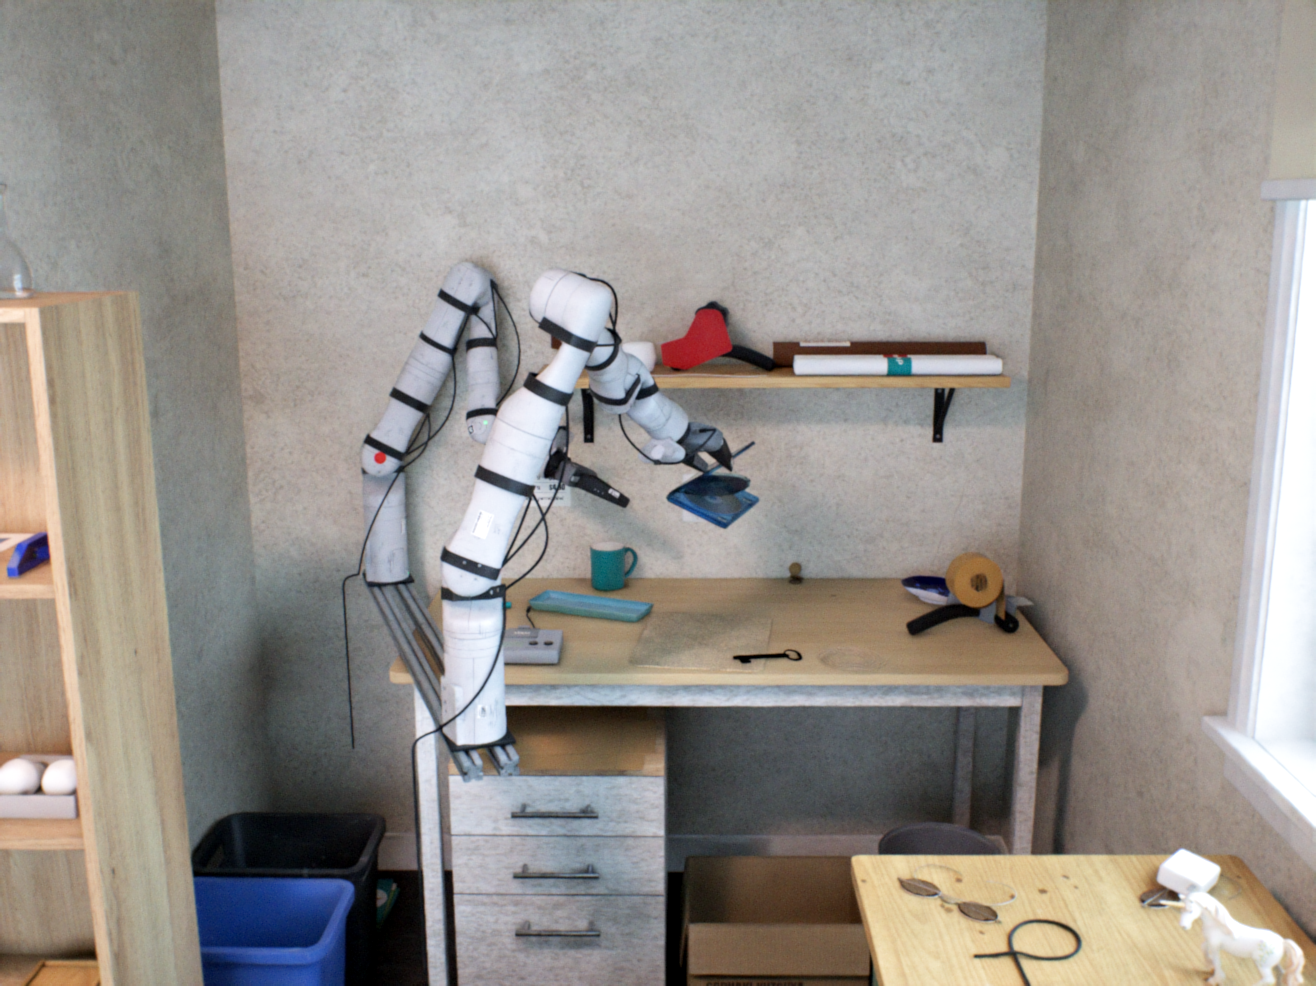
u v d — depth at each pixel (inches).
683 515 117.68
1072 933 57.58
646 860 99.17
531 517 118.20
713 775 123.38
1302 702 68.35
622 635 102.91
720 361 114.77
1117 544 90.90
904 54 108.80
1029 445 114.12
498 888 99.93
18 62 76.37
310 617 120.72
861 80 109.33
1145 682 85.29
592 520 118.15
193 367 104.59
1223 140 72.68
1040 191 110.33
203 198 106.65
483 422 107.02
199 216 105.77
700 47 109.00
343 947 97.39
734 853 124.65
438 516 118.35
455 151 111.26
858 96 109.62
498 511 75.47
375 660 121.52
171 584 100.04
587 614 107.46
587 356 75.42
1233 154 71.36
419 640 101.90
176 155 100.83
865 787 123.36
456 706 78.09
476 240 112.87
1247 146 69.56
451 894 121.19
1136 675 87.00
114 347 69.48
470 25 108.97
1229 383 72.08
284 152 111.54
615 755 99.02
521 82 109.91
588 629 104.40
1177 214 79.62
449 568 75.82
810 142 110.52
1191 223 77.42
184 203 102.54
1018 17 107.96
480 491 75.41
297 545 119.22
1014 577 118.56
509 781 97.96
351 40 109.41
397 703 122.42
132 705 71.73
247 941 98.95
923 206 111.50
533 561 119.11
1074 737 100.82
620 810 98.30
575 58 109.39
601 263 113.10
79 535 65.40
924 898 60.65
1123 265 89.53
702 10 108.35
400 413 109.34
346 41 109.44
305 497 118.21
